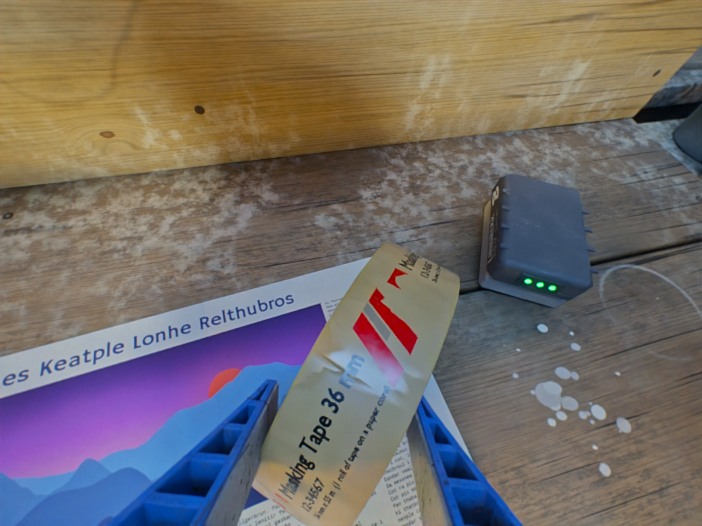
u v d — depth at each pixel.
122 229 0.261
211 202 0.283
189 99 0.247
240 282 0.244
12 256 0.241
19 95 0.216
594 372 0.226
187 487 0.076
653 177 0.346
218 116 0.265
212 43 0.218
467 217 0.296
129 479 0.175
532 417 0.207
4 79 0.207
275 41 0.227
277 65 0.242
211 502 0.064
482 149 0.350
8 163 0.255
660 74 0.351
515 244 0.225
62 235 0.254
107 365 0.205
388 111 0.303
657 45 0.316
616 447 0.202
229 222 0.273
